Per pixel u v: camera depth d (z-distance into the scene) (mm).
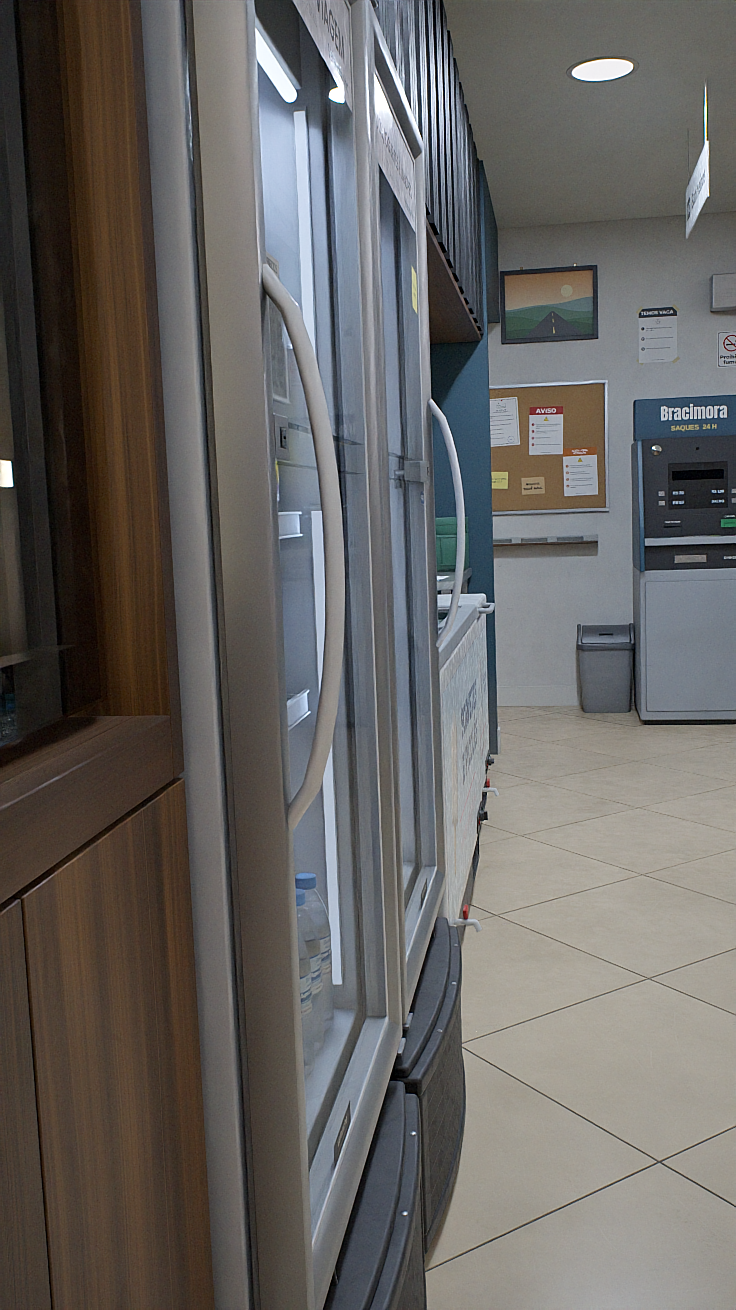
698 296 6613
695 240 6579
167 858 980
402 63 2631
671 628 6190
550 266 6713
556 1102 2388
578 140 5142
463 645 3165
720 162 5565
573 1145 2222
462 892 2988
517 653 7010
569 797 4830
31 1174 721
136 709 998
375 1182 1520
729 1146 2198
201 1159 1055
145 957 924
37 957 735
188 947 1030
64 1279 765
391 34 2516
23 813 719
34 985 730
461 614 3371
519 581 6956
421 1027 1967
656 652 6217
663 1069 2504
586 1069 2517
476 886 3749
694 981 2952
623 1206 2024
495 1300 1798
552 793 4907
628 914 3445
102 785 844
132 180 944
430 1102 1919
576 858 4003
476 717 3595
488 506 5569
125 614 989
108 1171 842
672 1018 2747
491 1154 2201
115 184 946
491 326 6803
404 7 2739
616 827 4363
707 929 3302
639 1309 1766
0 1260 680
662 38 4035
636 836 4237
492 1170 2148
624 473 6791
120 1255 861
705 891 3620
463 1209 2033
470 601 4121
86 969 810
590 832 4310
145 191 957
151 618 986
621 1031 2690
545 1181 2107
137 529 978
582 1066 2531
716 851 4022
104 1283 831
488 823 4483
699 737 5933
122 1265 865
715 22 3915
